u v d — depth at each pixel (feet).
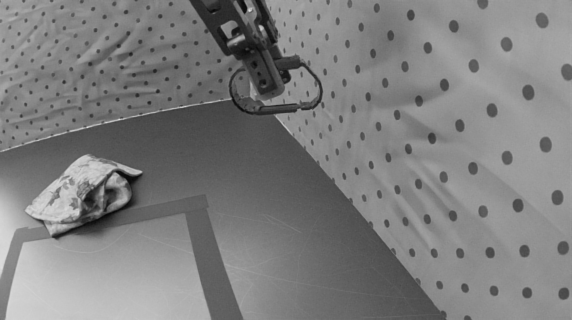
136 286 0.966
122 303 0.893
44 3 1.461
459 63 0.657
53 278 0.924
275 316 0.901
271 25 0.873
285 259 1.114
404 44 0.841
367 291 0.974
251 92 2.501
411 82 0.860
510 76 0.513
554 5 0.330
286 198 1.424
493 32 0.520
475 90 0.630
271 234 1.227
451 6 0.615
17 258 0.963
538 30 0.397
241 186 1.501
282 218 1.309
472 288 0.716
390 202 1.098
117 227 1.222
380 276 1.027
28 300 0.798
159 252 1.120
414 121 0.890
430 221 0.892
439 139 0.799
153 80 2.186
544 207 0.473
